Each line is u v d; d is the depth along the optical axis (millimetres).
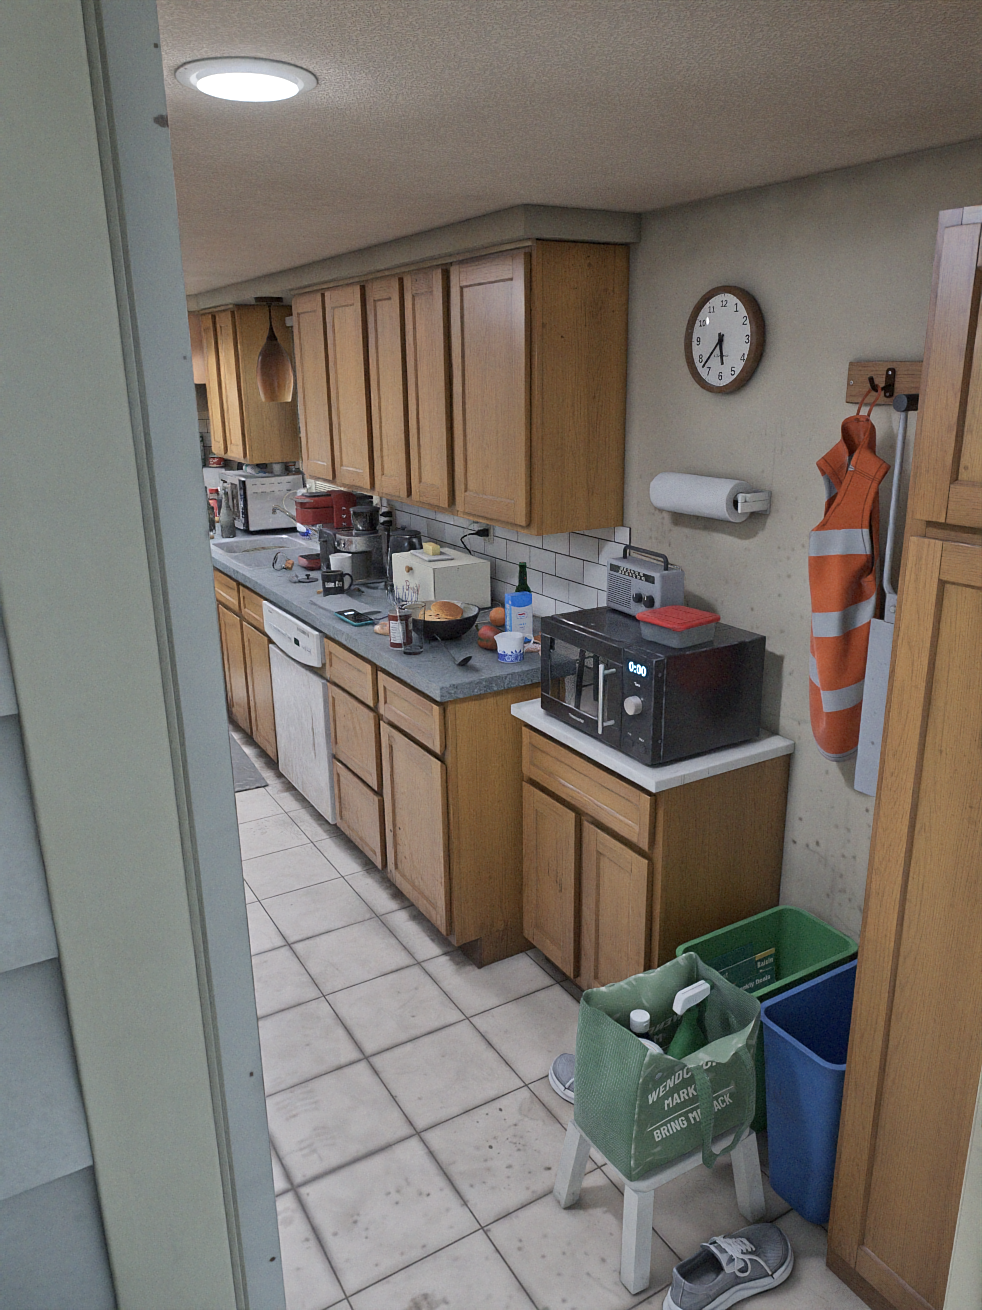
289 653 3662
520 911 2939
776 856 2457
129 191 450
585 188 2175
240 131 1612
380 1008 2734
